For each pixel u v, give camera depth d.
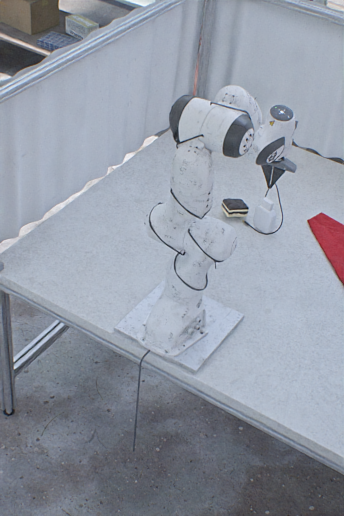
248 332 2.411
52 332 3.037
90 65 2.669
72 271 2.565
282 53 3.095
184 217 2.071
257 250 2.717
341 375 2.304
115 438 2.954
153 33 2.897
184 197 2.015
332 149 3.184
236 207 2.802
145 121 3.132
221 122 1.929
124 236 2.722
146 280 2.558
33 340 2.998
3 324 2.694
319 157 3.202
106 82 2.768
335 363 2.339
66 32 4.952
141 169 3.042
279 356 2.344
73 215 2.791
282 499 2.807
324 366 2.327
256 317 2.464
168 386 3.166
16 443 2.905
